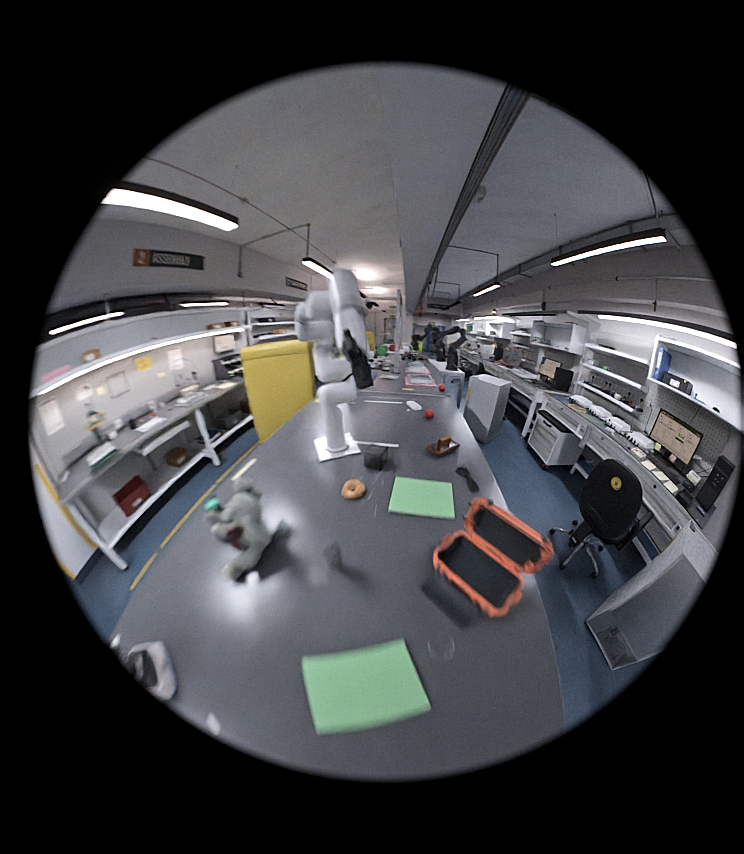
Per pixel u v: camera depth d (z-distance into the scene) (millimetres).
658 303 573
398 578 428
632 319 830
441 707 125
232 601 292
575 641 403
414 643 271
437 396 1717
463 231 2061
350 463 869
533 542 355
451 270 4117
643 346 935
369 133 487
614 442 1025
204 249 1399
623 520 536
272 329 3646
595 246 677
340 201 1460
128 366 955
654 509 506
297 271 3877
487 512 467
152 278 879
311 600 353
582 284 1627
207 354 2153
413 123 200
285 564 432
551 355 2795
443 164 425
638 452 792
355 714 113
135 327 929
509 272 3192
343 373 856
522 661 177
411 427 1188
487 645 240
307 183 1031
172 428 1270
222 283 1966
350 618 325
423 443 1032
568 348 2212
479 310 6204
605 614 375
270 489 686
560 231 1207
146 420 1143
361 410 1398
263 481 720
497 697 116
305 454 912
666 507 404
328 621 311
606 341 1507
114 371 785
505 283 3715
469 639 264
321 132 419
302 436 1059
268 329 3513
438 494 697
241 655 177
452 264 3660
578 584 752
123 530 616
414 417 1315
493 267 3301
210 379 2294
